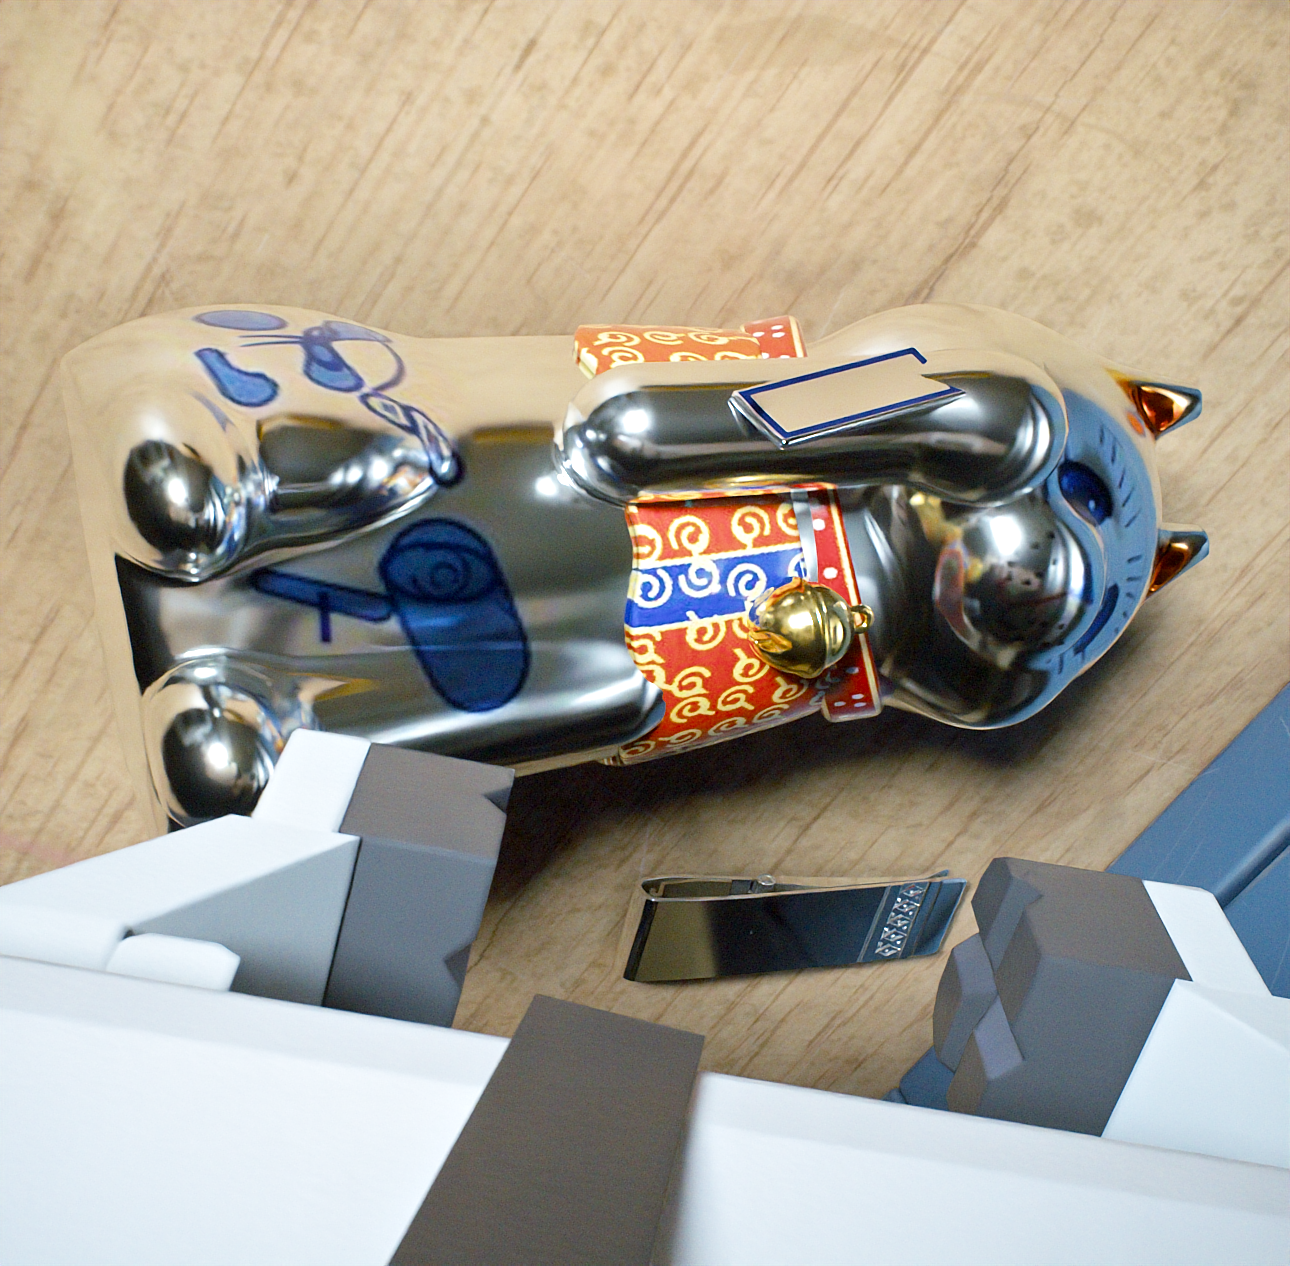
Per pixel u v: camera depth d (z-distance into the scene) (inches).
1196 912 5.04
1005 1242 2.96
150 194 8.20
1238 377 10.34
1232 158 9.45
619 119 8.51
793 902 11.77
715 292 9.20
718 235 9.01
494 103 8.32
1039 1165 3.19
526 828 11.16
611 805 11.21
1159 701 11.82
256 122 8.12
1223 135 9.35
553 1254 2.43
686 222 8.92
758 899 11.64
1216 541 11.08
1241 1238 3.10
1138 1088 4.75
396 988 4.68
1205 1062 4.57
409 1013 4.71
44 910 3.80
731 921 11.70
